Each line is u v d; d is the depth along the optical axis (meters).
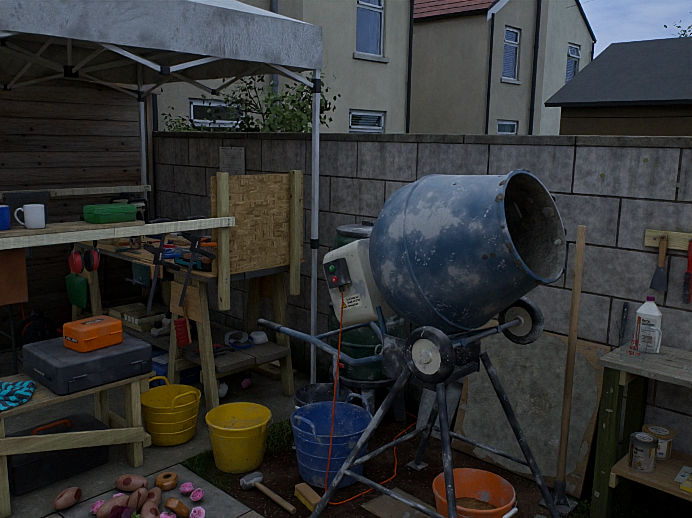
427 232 2.216
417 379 2.459
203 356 3.607
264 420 3.243
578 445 2.952
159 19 2.933
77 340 2.934
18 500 2.827
